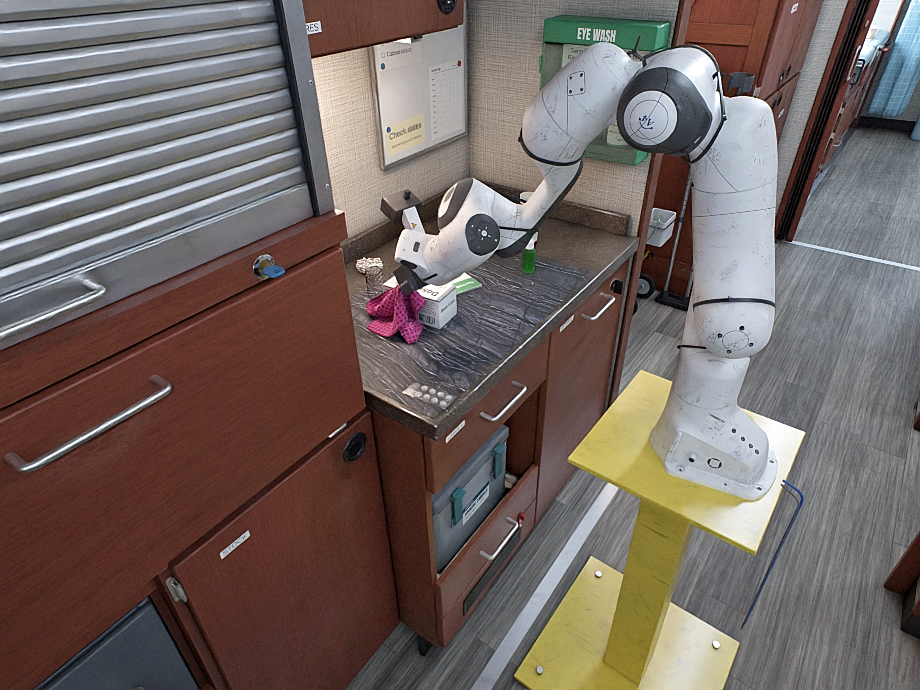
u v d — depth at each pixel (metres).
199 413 0.822
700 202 0.850
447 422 1.097
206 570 0.937
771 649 1.651
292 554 1.105
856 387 2.547
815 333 2.876
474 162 1.904
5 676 0.728
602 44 0.831
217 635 1.011
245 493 0.949
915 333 2.866
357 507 1.234
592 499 2.068
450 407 1.106
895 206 4.080
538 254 1.611
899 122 5.418
